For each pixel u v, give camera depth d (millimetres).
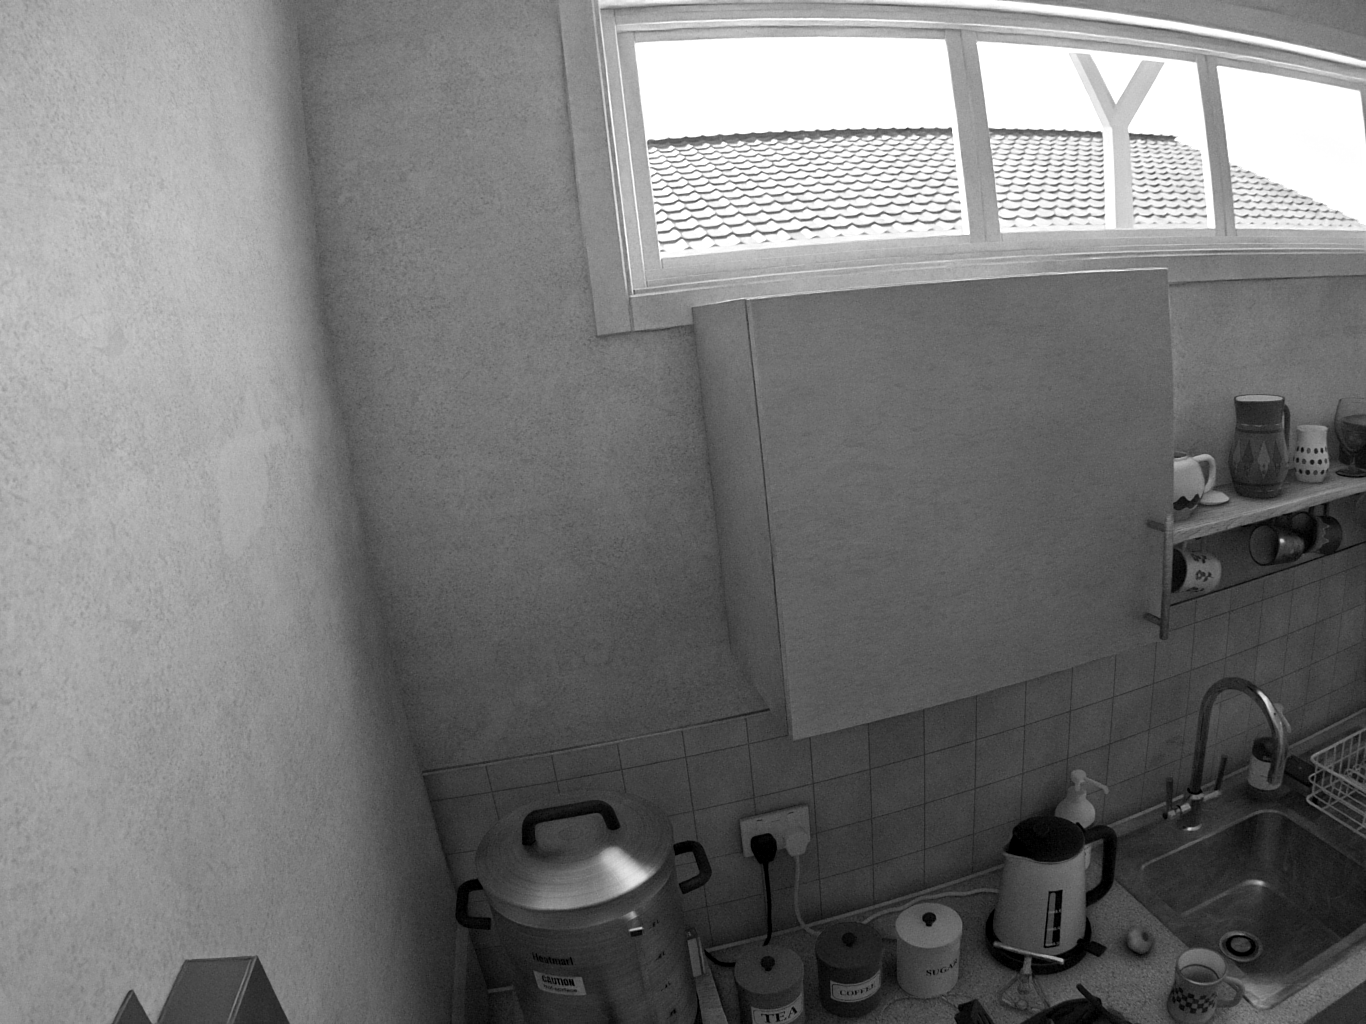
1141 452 949
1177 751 1441
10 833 265
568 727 1182
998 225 1261
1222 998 959
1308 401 1376
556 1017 847
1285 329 1333
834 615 899
